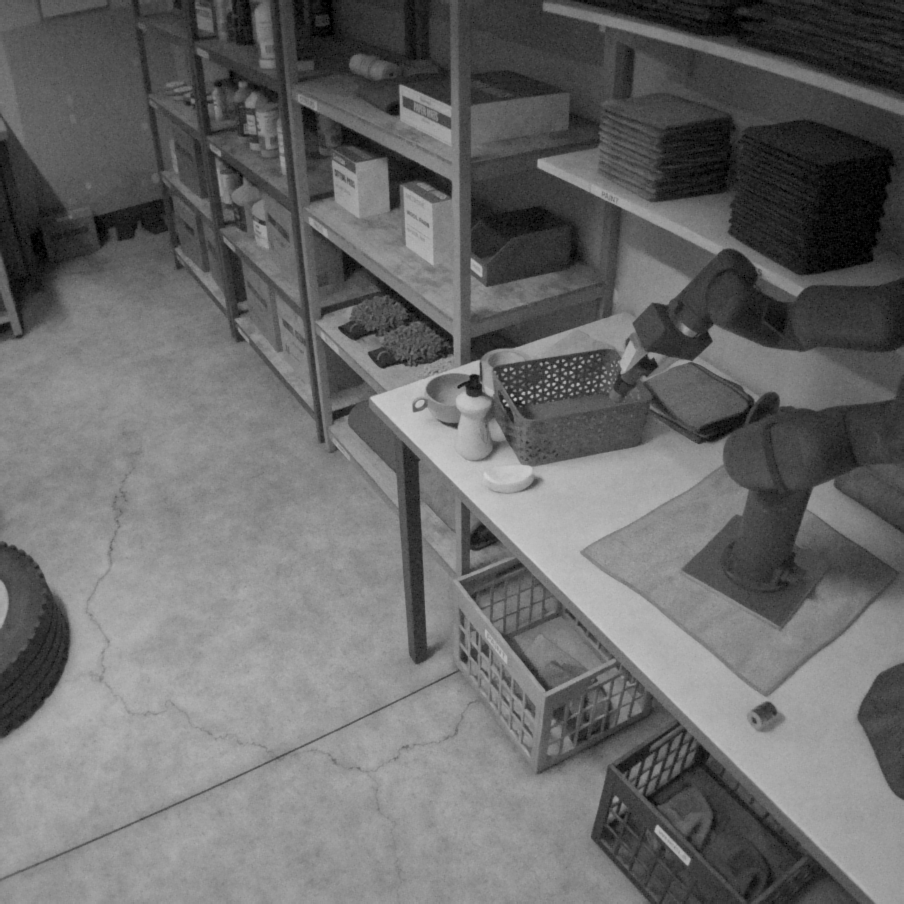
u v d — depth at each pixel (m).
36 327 3.929
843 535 1.473
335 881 1.849
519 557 1.480
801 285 1.278
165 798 2.009
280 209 2.848
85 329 3.894
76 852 1.874
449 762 2.109
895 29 1.002
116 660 2.355
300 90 2.249
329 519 2.835
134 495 2.934
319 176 2.742
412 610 2.218
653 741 1.771
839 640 1.289
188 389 3.463
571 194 2.152
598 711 2.168
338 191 2.508
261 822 1.967
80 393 3.456
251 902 1.800
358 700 2.262
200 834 1.934
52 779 2.033
